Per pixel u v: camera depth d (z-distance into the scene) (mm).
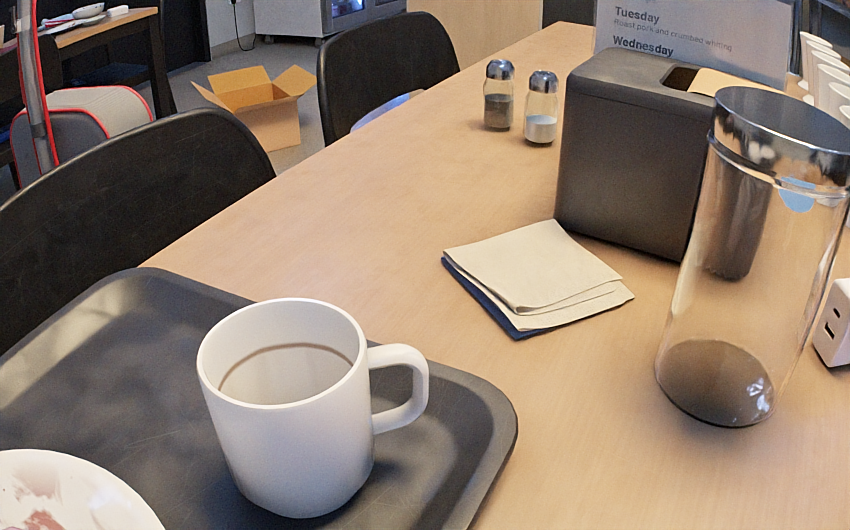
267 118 2557
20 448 338
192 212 743
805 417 358
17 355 390
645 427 365
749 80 514
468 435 354
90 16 1988
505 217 590
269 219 592
